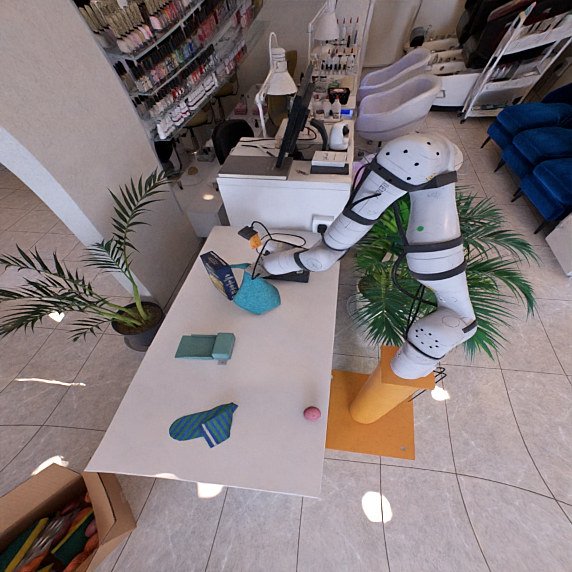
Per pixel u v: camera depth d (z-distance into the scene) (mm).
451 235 534
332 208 1264
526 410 1541
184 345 1001
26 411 1595
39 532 1238
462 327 640
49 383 1687
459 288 596
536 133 2604
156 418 861
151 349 1005
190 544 1252
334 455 1428
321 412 863
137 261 1602
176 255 1995
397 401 1050
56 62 1102
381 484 1348
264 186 1205
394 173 474
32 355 1803
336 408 1558
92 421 1549
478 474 1369
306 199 1238
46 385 1680
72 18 1193
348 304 1973
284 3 3209
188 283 1191
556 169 2247
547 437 1466
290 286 1170
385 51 5234
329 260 707
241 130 2057
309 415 826
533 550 1263
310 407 840
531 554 1258
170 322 1073
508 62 3512
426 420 1521
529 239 2380
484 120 3863
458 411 1545
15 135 958
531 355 1736
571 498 1348
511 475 1372
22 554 1202
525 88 3788
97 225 1297
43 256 2367
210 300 1134
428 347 681
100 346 1835
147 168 1585
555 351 1750
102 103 1249
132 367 1742
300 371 943
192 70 1834
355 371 1697
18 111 975
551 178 2237
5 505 1133
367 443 1448
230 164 1225
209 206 2075
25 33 1047
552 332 1832
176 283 2039
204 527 1274
